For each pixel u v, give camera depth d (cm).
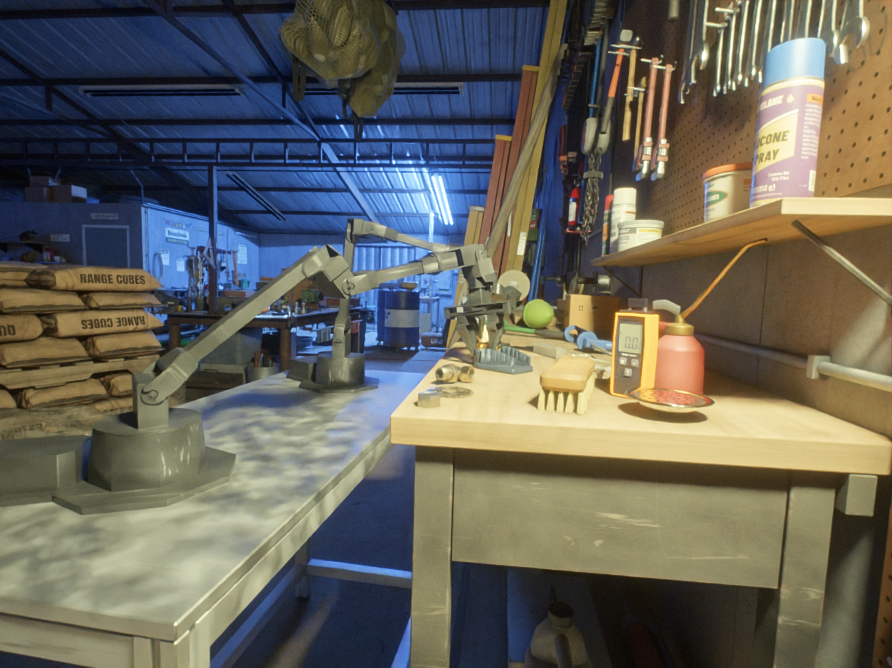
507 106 694.1
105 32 595.0
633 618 115.6
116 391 309.1
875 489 53.9
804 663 57.8
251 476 66.0
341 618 151.5
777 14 79.1
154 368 67.8
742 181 68.3
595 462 58.6
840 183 62.5
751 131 86.0
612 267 202.7
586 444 56.6
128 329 307.7
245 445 78.4
